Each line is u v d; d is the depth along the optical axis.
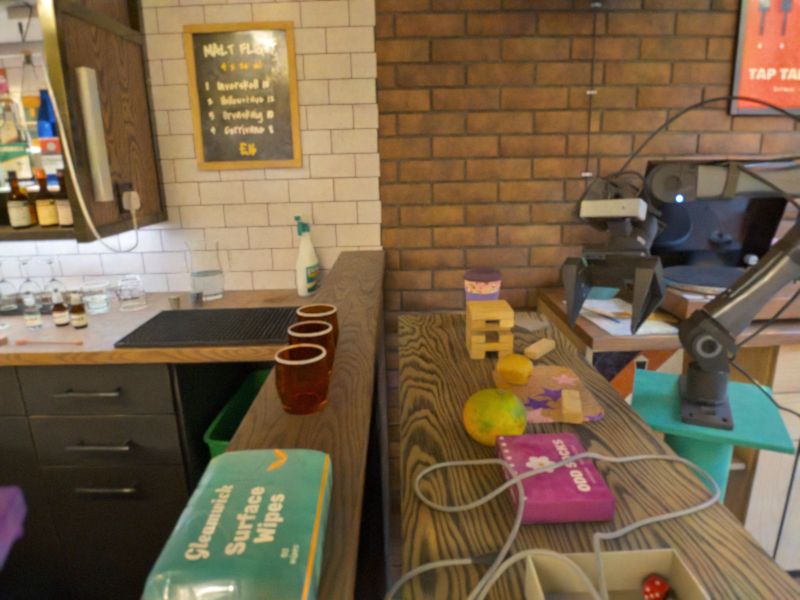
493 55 1.640
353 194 1.752
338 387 0.718
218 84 1.648
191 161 1.718
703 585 0.428
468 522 0.517
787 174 0.728
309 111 1.680
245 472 0.433
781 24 1.608
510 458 0.577
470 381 0.846
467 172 1.736
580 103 1.680
